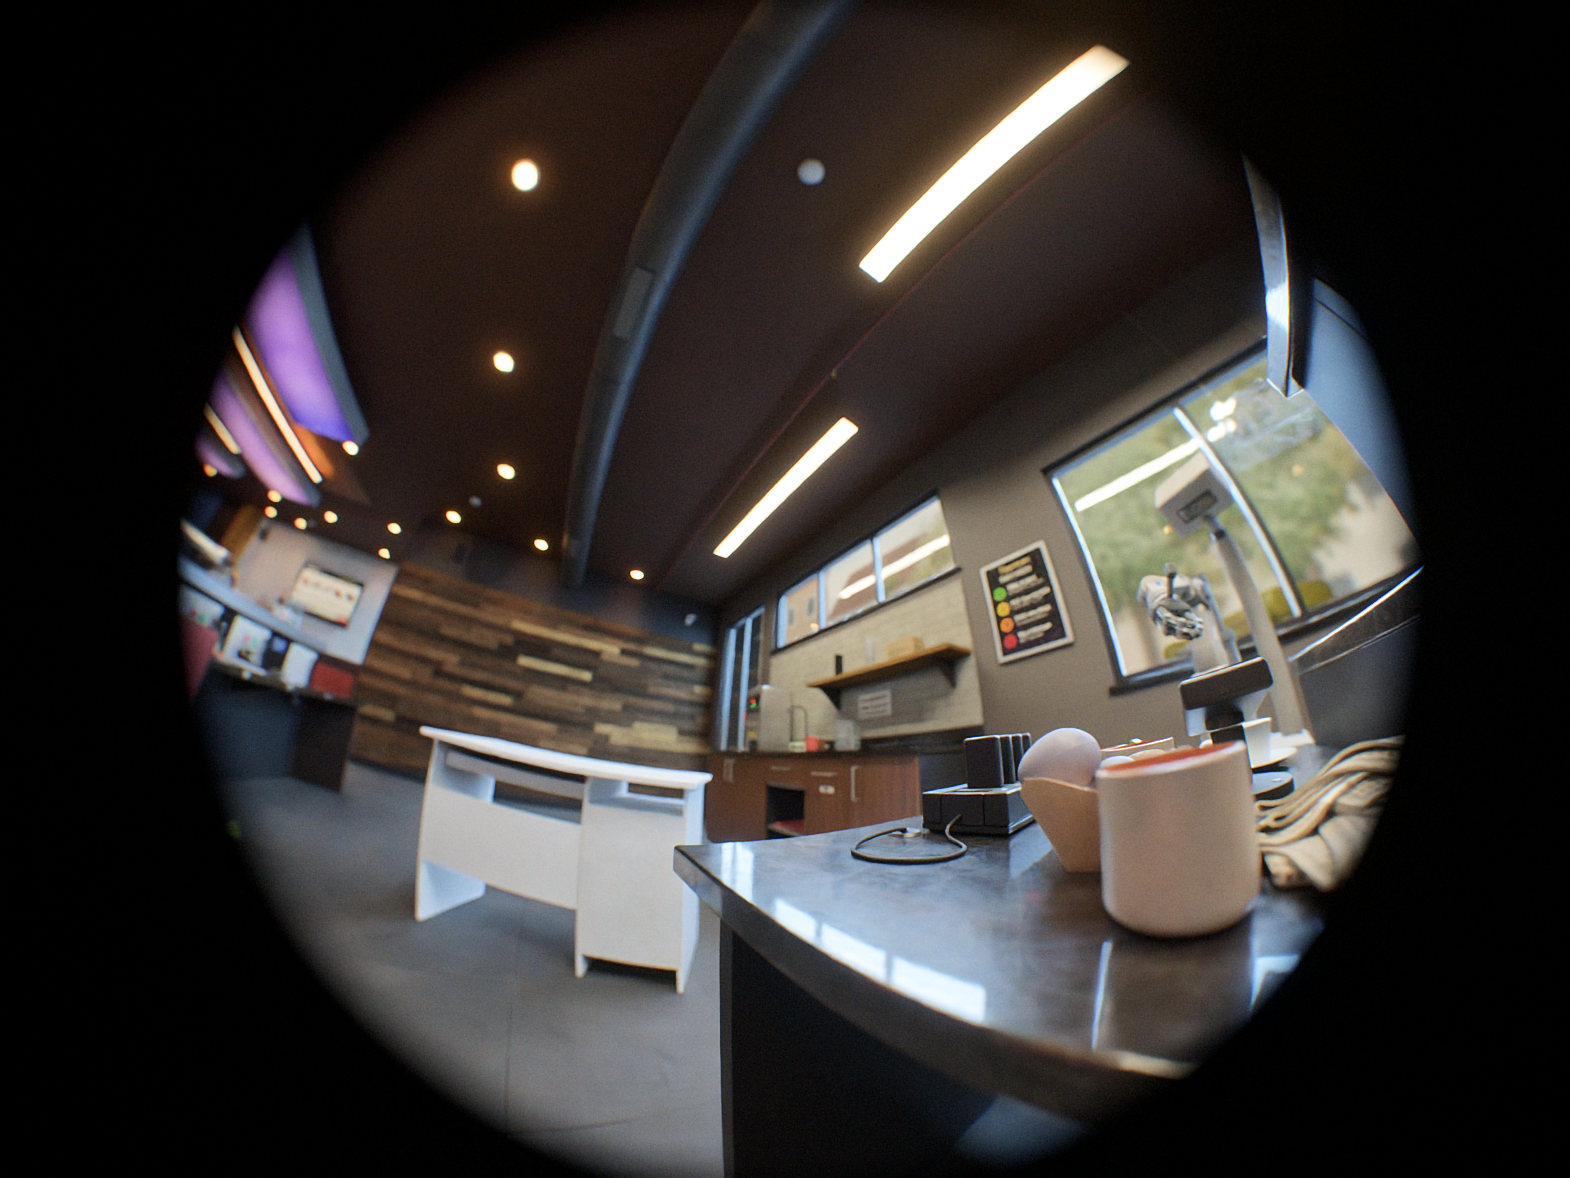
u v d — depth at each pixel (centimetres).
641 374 198.0
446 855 75.2
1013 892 16.5
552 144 71.7
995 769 39.1
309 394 113.6
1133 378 129.5
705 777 125.8
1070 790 17.9
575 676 378.7
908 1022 7.8
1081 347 157.7
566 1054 36.0
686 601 505.3
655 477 286.4
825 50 51.4
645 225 99.7
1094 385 149.6
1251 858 6.1
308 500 209.5
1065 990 6.6
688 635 488.3
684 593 492.0
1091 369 151.6
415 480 255.4
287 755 94.8
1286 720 34.6
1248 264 64.4
